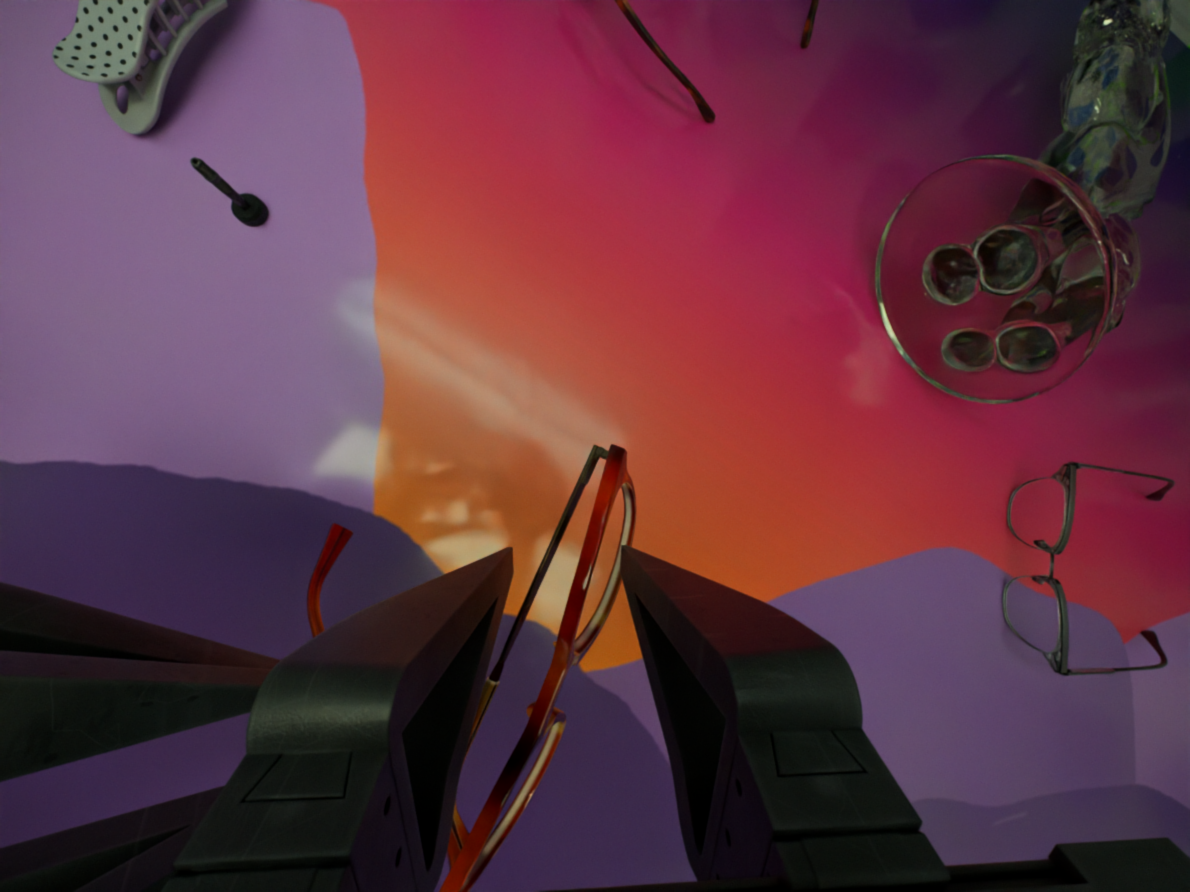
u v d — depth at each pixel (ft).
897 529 1.066
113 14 0.725
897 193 1.088
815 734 0.214
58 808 0.795
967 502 1.098
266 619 0.853
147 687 0.238
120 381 0.825
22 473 0.798
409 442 0.901
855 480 1.052
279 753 0.200
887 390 1.071
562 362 0.952
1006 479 1.117
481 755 0.908
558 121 0.963
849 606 1.042
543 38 0.962
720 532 0.998
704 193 1.011
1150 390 1.193
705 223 1.009
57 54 0.714
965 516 1.096
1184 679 1.188
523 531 0.931
